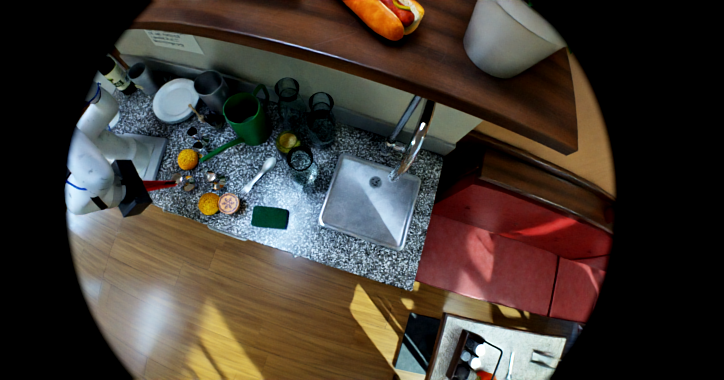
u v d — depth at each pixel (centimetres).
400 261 79.0
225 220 78.1
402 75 29.9
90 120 52.3
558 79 32.1
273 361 149.8
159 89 82.6
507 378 87.2
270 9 30.9
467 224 128.7
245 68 73.5
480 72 30.9
